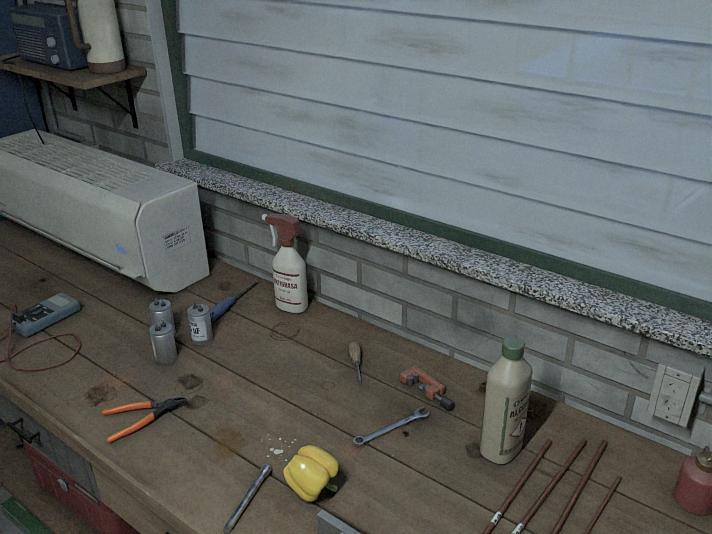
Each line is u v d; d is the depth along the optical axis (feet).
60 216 6.070
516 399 3.862
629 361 4.241
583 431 4.352
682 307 4.050
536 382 4.771
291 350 5.171
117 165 6.181
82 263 6.438
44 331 5.475
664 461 4.111
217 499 3.917
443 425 4.425
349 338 5.296
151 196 5.503
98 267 6.364
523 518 3.730
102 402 4.678
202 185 6.084
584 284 4.359
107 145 7.025
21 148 6.645
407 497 3.907
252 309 5.684
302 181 5.701
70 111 7.213
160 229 5.578
